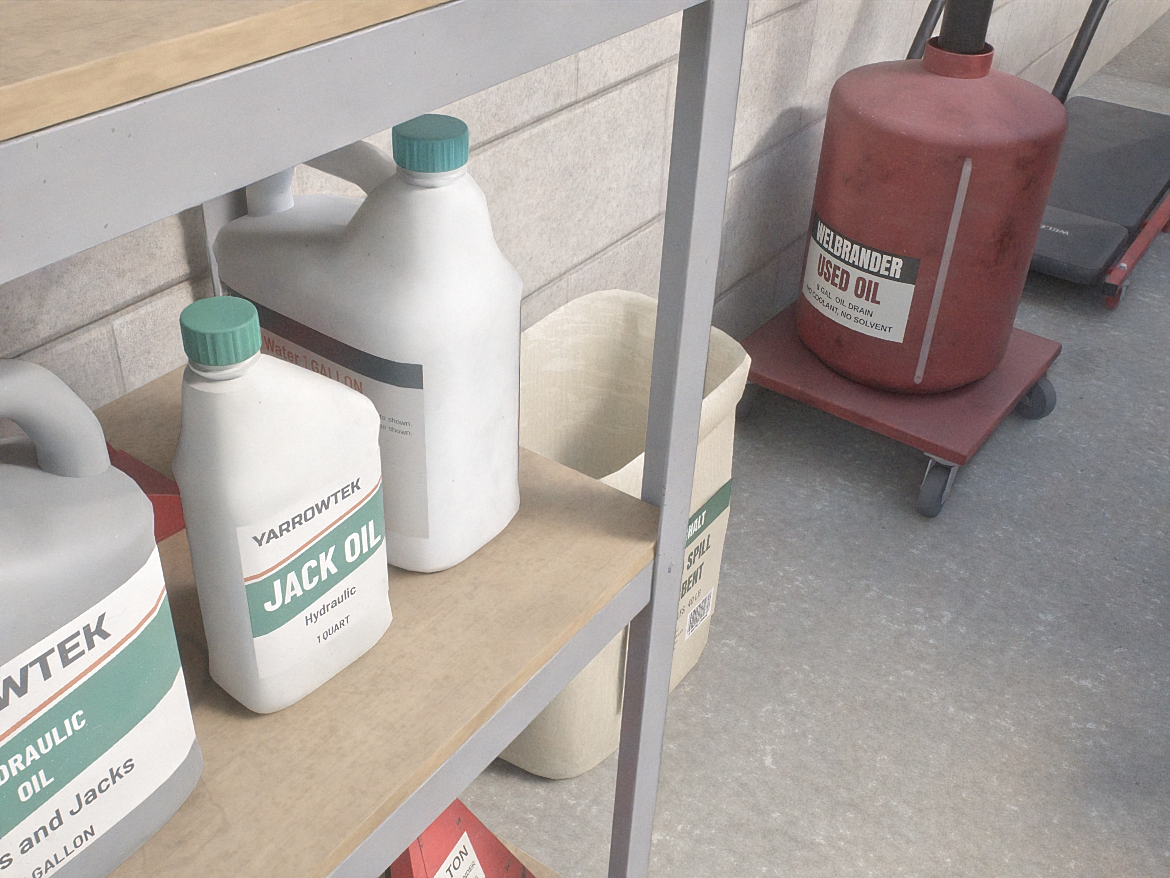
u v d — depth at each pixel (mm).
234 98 380
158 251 931
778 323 1954
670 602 856
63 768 524
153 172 365
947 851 1284
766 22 1647
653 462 820
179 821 608
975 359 1745
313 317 695
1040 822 1320
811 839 1289
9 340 850
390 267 665
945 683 1485
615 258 1532
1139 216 2440
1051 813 1330
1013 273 1689
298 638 646
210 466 574
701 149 648
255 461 576
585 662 776
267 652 636
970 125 1558
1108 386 2076
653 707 906
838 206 1688
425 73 450
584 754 1310
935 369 1735
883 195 1621
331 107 416
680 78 675
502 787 1328
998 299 1700
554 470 864
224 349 547
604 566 781
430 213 649
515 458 781
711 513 1312
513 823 1290
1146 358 2161
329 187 1061
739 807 1319
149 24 365
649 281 1633
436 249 656
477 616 739
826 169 1707
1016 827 1313
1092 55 3386
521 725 729
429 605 745
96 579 501
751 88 1681
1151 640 1563
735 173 1736
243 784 629
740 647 1521
